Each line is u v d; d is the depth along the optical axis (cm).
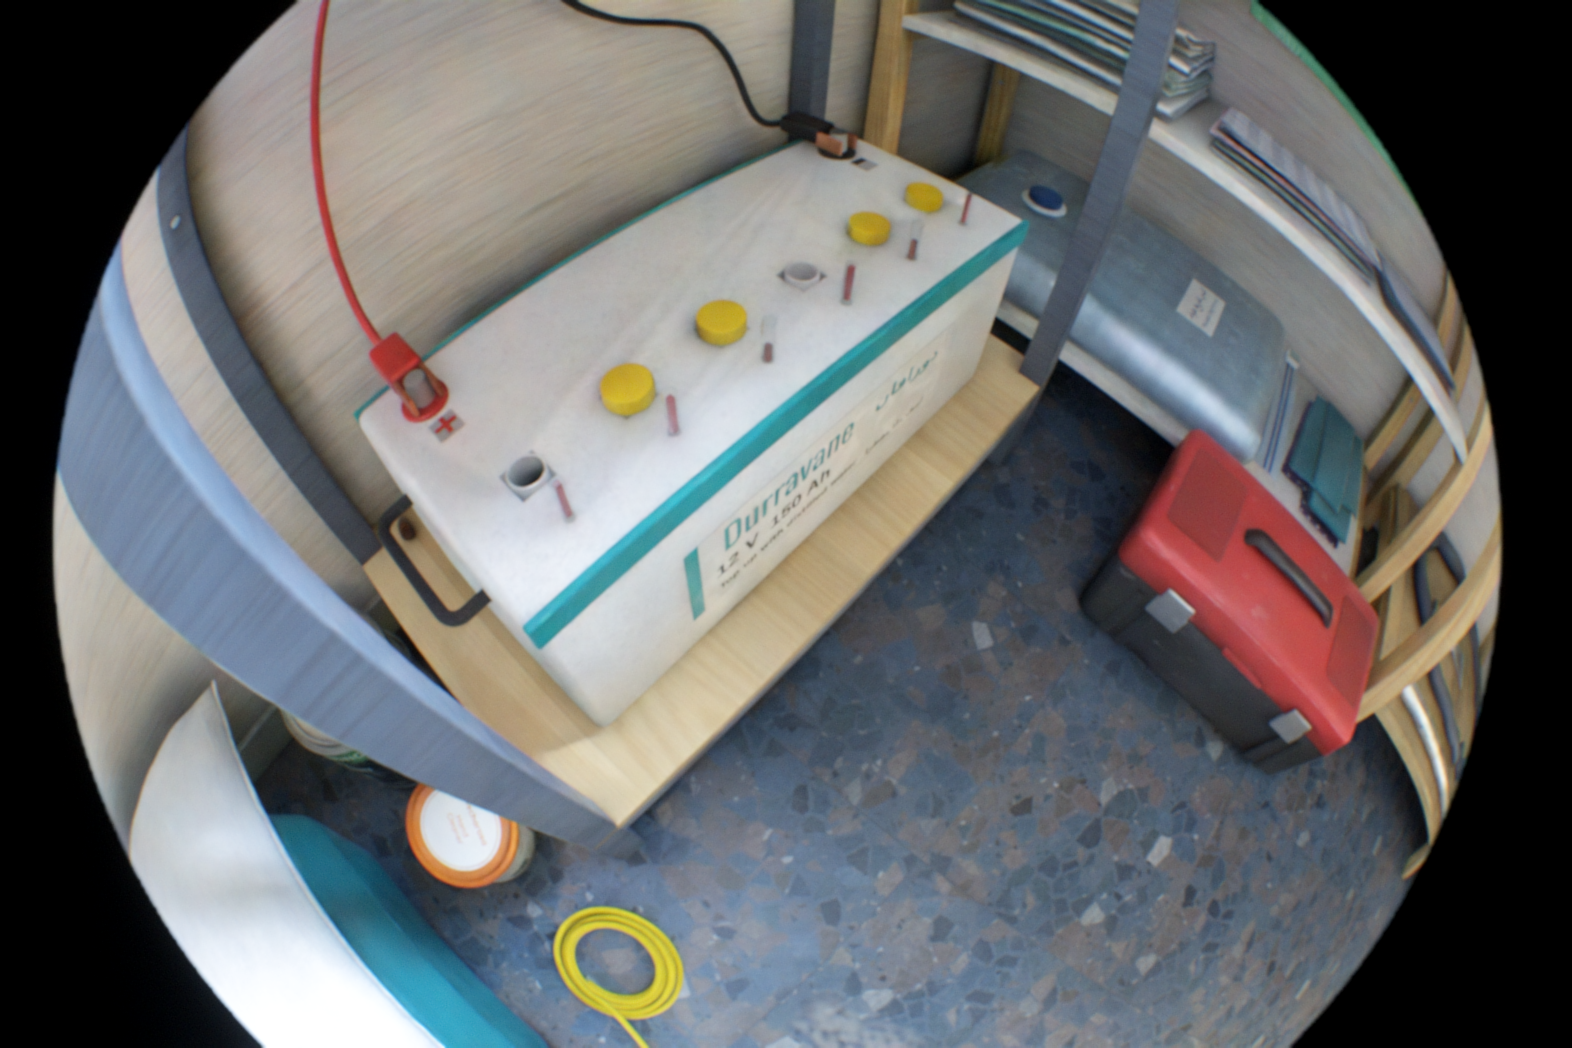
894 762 68.0
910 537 65.9
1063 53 52.3
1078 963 56.4
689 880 61.3
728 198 52.0
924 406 63.8
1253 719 62.6
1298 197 43.8
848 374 44.6
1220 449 67.3
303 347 41.9
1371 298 41.6
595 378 41.9
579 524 36.9
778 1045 52.6
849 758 68.1
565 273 47.0
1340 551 68.7
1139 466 87.7
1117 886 60.6
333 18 21.0
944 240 50.5
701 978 56.2
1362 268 42.0
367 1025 25.9
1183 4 51.0
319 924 31.5
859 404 50.1
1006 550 80.3
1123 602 69.3
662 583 43.4
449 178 43.3
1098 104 52.3
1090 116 85.3
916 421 64.8
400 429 39.8
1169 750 68.3
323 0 16.1
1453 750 45.6
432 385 40.5
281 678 12.8
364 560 58.1
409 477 38.1
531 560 35.7
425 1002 37.6
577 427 40.0
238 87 17.7
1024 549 80.5
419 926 51.5
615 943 57.5
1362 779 63.4
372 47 27.3
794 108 66.2
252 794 35.9
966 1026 53.4
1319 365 81.5
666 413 40.7
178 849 25.8
